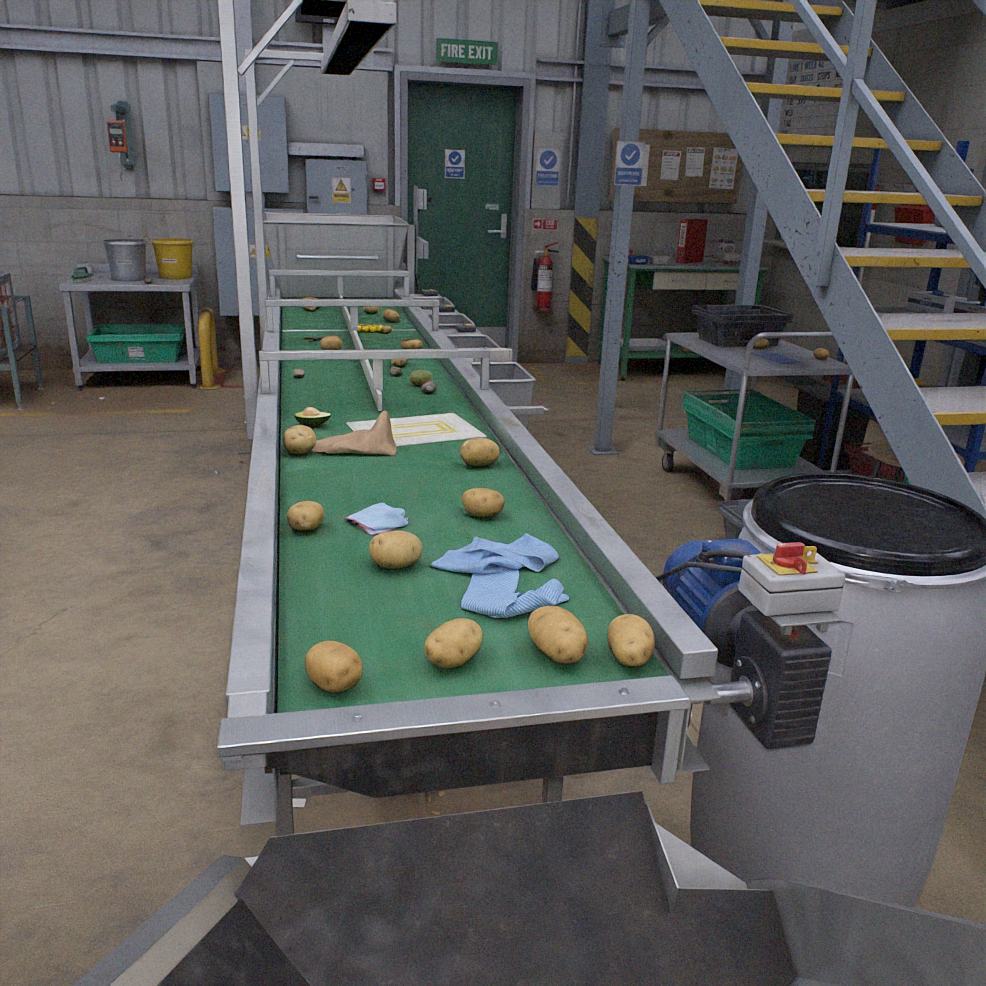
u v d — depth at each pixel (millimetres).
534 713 1077
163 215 6159
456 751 1116
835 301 2824
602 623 1468
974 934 922
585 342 7167
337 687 1223
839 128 2697
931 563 1449
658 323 7253
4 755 2362
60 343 6314
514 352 7068
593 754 1166
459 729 1058
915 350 4283
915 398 2481
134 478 4357
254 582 1454
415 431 2442
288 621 1437
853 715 1523
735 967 1258
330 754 1076
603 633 1437
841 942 1158
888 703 1504
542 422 5545
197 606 3166
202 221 6227
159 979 965
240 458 4695
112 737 2450
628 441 5232
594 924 1257
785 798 1633
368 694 1251
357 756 1086
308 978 1166
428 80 6210
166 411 5461
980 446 3449
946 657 1490
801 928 1252
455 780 1132
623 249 4609
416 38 6157
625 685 1142
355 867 1246
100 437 4944
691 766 1334
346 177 6189
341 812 2203
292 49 6012
